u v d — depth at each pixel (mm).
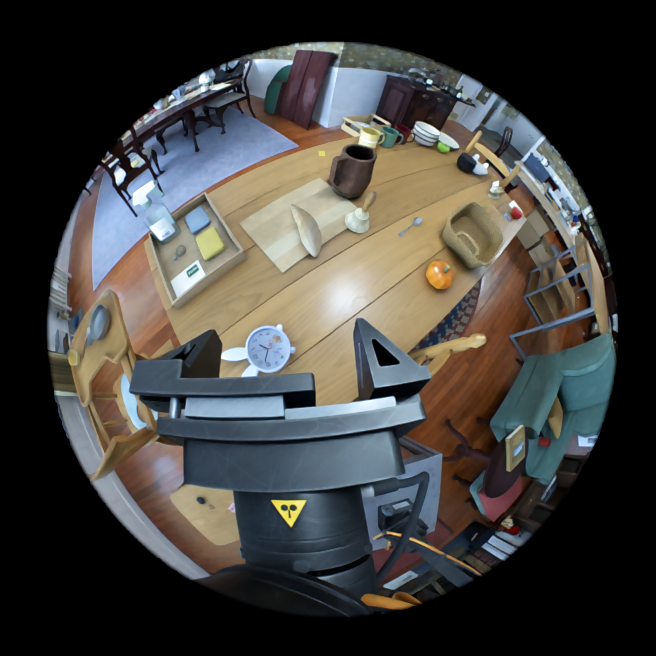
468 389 1406
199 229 593
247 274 601
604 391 546
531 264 1832
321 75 1054
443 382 1391
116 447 258
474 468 1289
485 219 715
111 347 478
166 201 1400
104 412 989
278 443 70
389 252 671
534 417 810
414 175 782
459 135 2343
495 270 1675
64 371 702
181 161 1518
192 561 783
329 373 577
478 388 1419
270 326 538
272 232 631
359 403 85
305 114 1593
